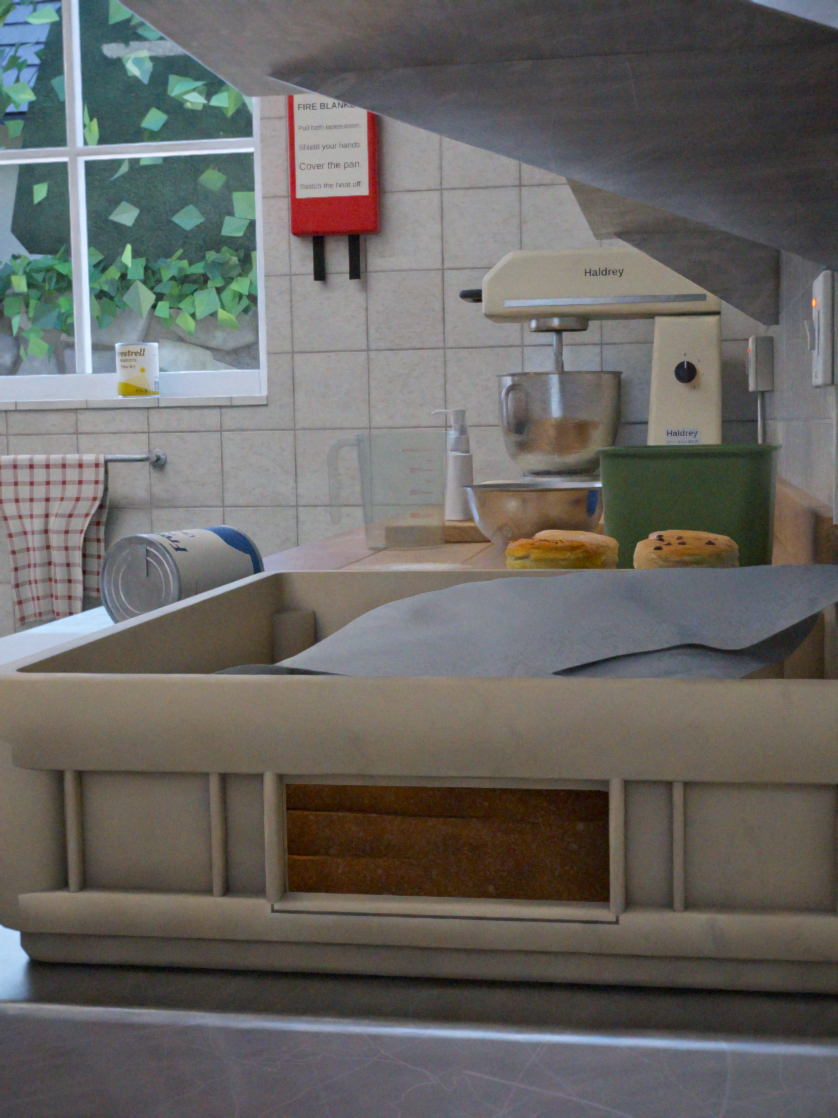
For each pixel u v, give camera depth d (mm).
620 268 2622
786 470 2110
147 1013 412
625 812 414
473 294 2692
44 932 438
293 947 433
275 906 425
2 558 3169
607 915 410
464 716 412
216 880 429
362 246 2987
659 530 1340
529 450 2675
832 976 409
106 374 3250
